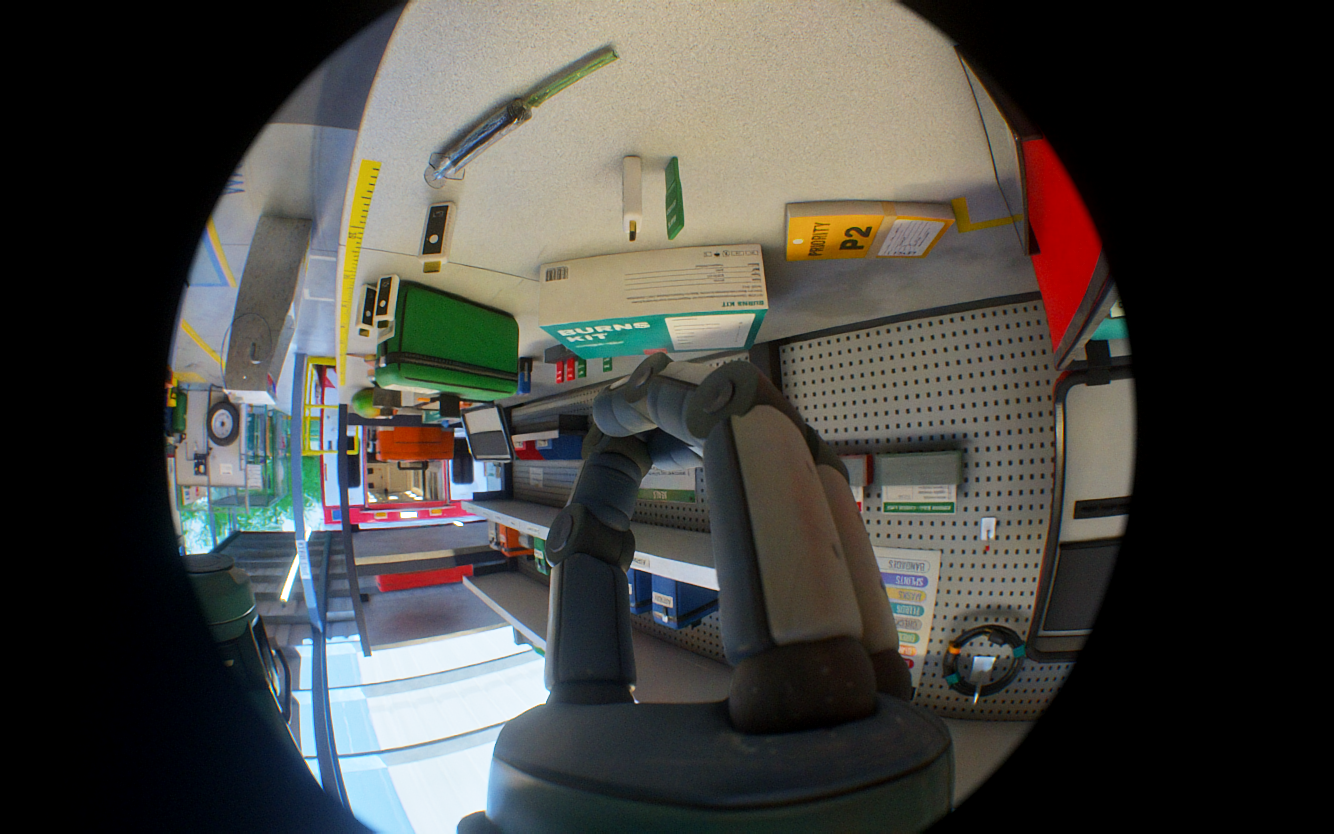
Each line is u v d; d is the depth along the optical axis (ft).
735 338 1.520
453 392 1.514
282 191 3.245
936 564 1.726
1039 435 1.347
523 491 5.210
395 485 24.378
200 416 11.636
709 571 1.979
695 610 2.316
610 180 0.866
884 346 2.005
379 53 1.931
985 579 1.508
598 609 0.252
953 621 1.606
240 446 12.868
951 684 1.428
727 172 0.838
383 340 1.270
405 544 5.022
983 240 0.958
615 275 1.254
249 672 0.477
